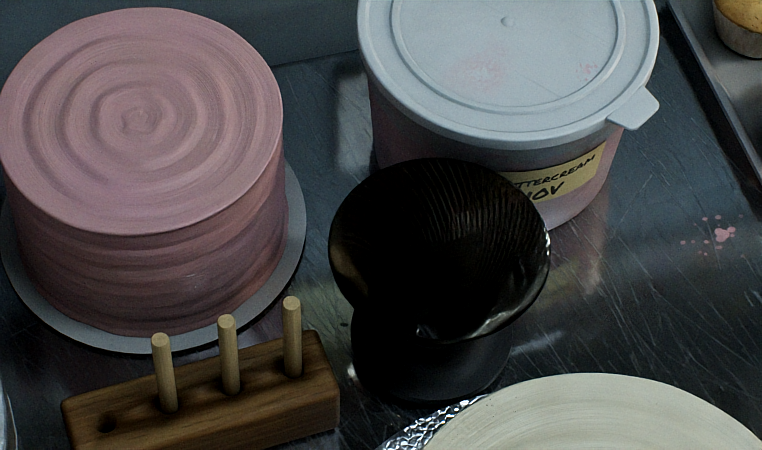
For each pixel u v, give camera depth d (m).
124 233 0.948
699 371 1.032
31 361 1.024
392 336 1.014
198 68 1.013
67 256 0.981
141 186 0.966
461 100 0.993
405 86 0.999
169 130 0.989
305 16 1.265
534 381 0.894
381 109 1.035
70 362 1.024
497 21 1.027
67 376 1.019
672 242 1.081
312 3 1.256
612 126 1.019
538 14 1.031
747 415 1.017
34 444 0.995
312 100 1.133
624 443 0.878
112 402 0.965
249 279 1.032
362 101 1.134
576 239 1.080
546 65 1.010
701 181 1.106
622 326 1.047
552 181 1.029
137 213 0.957
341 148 1.113
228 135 0.987
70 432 0.956
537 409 0.887
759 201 1.099
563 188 1.042
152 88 1.004
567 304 1.054
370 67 1.005
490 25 1.025
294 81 1.141
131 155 0.977
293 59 1.299
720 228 1.087
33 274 1.044
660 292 1.061
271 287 1.051
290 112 1.127
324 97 1.134
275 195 1.012
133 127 0.989
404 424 1.008
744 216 1.093
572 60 1.013
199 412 0.963
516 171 1.012
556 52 1.016
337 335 1.038
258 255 1.029
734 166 1.113
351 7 1.270
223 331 0.918
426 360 1.008
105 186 0.967
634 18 1.031
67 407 0.963
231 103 1.000
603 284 1.063
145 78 1.009
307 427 0.991
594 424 0.884
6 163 0.971
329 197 1.092
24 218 0.985
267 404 0.967
